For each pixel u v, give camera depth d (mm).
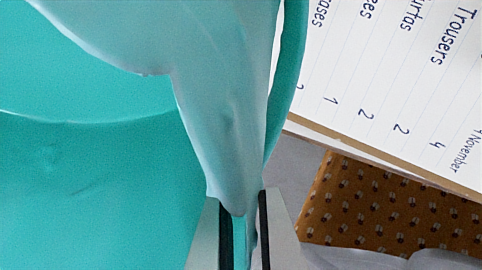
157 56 183
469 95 565
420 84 572
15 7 328
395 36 553
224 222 228
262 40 246
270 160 1878
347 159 1087
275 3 277
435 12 531
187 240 300
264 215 228
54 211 342
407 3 533
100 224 334
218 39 209
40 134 364
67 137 362
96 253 326
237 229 265
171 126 346
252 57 230
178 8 198
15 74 351
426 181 638
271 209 228
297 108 625
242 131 212
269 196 233
